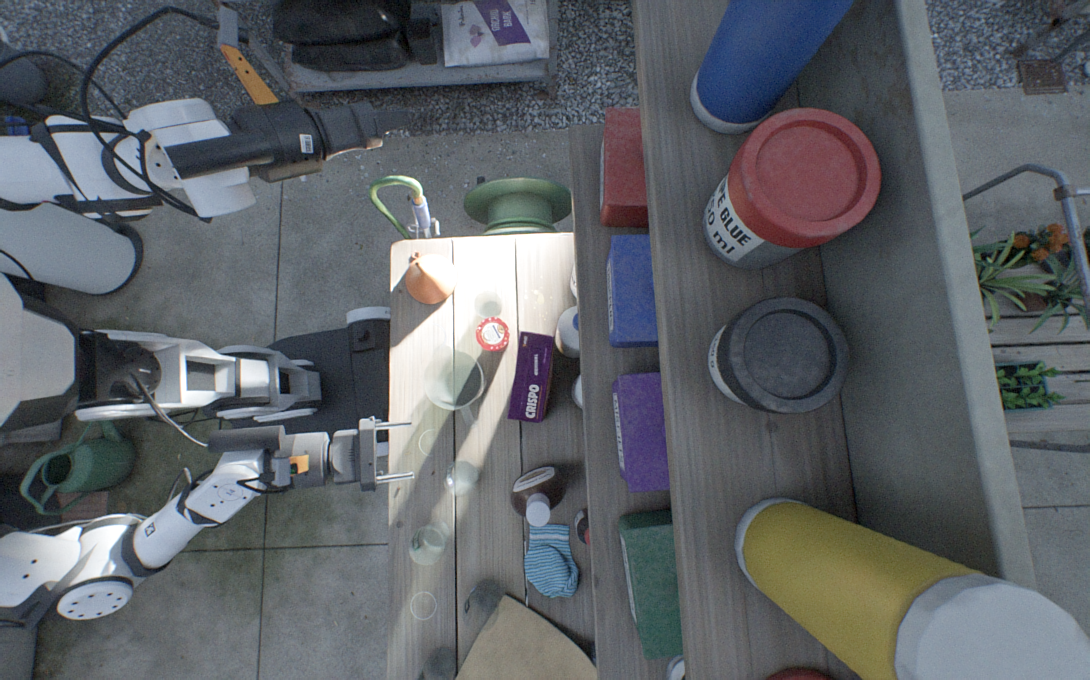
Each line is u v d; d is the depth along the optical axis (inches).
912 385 10.50
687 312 13.47
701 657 12.06
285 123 20.55
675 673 20.38
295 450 26.98
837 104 12.70
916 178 10.15
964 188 76.50
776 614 12.18
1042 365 47.88
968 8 81.78
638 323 20.39
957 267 9.51
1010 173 36.56
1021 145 77.47
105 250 71.50
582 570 36.79
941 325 9.67
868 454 12.05
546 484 32.09
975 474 9.04
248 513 70.68
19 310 25.26
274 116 20.39
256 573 69.32
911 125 10.23
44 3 85.63
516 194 50.20
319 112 21.35
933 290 9.83
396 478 29.40
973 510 9.11
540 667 34.40
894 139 10.73
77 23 84.72
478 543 37.27
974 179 76.71
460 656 36.01
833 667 11.96
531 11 73.15
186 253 77.35
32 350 26.04
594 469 22.36
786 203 10.58
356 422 65.87
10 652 65.04
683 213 13.94
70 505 66.85
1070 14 71.21
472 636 36.22
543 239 41.09
